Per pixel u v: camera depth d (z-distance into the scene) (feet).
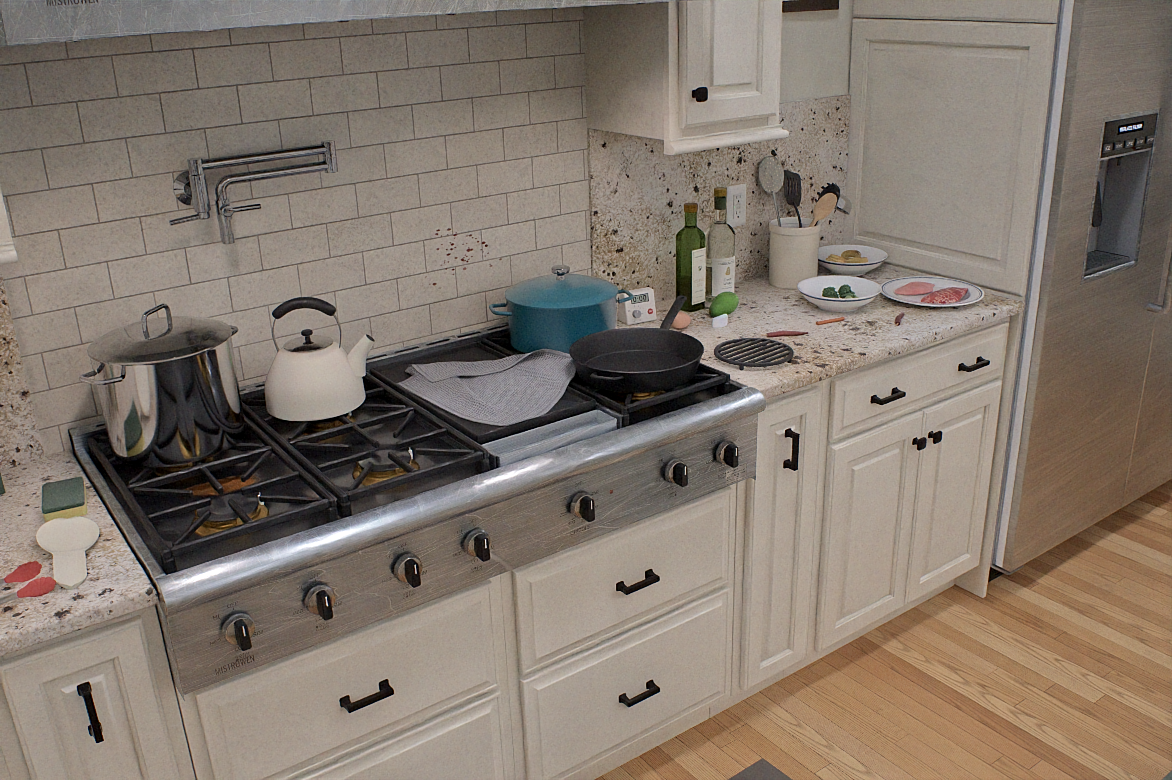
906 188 9.684
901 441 8.602
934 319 8.559
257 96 6.768
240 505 5.812
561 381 7.184
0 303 6.199
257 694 5.695
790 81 9.510
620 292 8.102
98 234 6.445
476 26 7.522
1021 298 8.981
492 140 7.869
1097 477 10.342
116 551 5.465
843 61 9.831
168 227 6.681
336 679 5.972
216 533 5.373
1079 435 9.860
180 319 6.333
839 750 8.217
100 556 5.421
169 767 5.506
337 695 6.008
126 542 5.568
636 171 8.697
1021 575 10.456
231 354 6.312
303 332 6.782
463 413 6.805
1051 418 9.447
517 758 7.111
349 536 5.538
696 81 7.449
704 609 7.715
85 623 4.960
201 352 6.016
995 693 8.776
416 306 7.903
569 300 7.533
